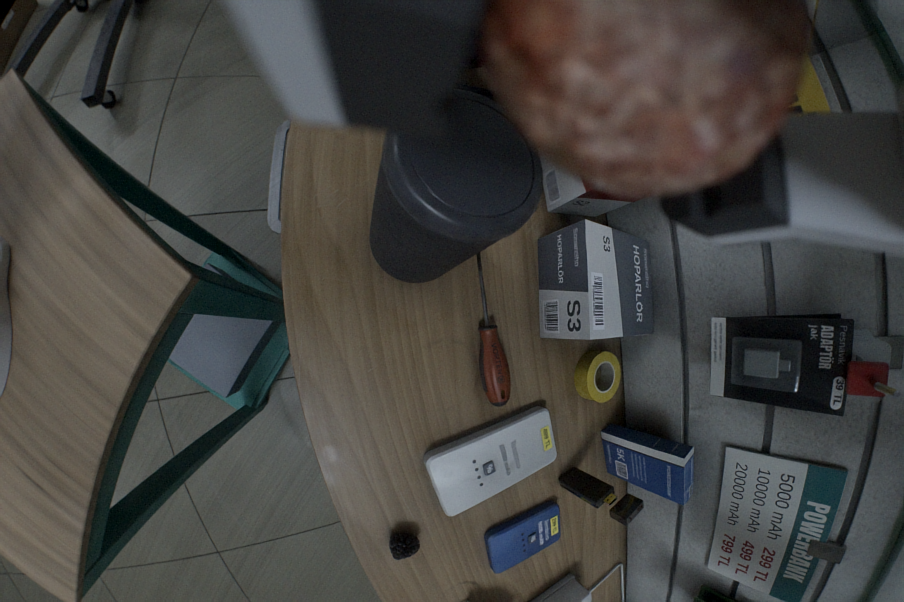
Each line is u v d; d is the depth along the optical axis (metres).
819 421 0.186
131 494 0.114
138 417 0.102
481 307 0.253
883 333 0.145
